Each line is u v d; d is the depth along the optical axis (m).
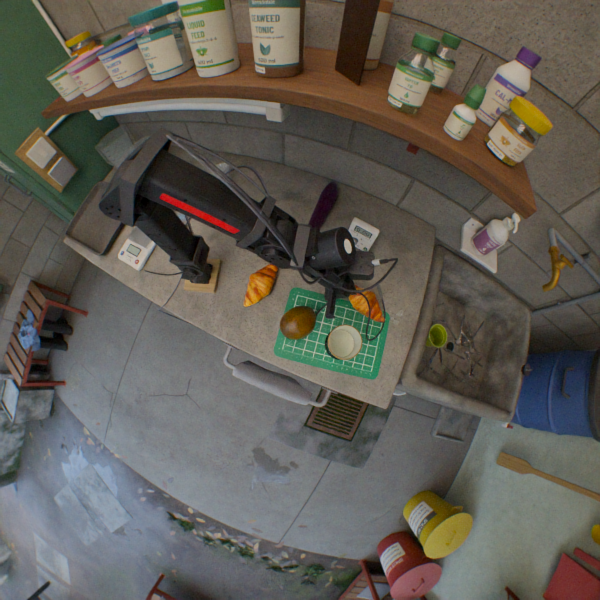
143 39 0.163
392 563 0.788
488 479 0.878
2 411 0.852
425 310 0.671
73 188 0.626
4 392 0.888
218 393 1.351
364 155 0.556
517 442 0.830
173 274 0.609
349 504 1.161
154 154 0.196
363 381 0.559
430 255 0.643
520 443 0.804
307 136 0.569
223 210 0.276
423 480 1.184
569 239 0.336
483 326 0.903
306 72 0.239
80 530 0.923
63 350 1.338
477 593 0.406
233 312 0.598
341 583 0.929
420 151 0.451
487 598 0.355
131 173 0.182
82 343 1.394
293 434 1.294
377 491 1.181
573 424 0.387
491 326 0.903
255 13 0.133
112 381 1.337
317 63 0.252
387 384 0.556
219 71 0.231
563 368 0.495
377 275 0.624
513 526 0.519
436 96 0.240
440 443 1.253
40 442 1.125
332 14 0.206
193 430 1.285
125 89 0.260
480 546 0.594
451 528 0.723
